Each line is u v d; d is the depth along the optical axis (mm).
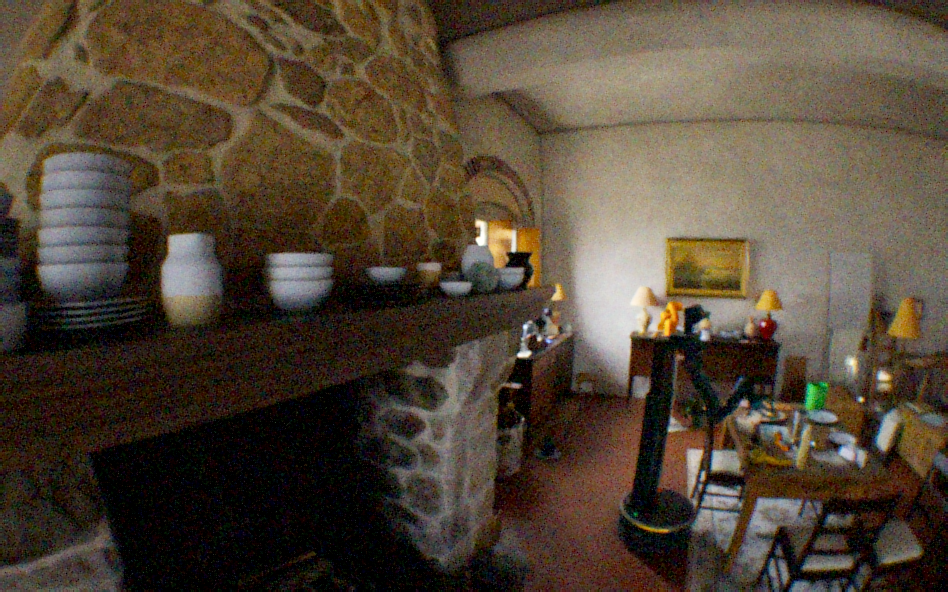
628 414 4430
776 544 1378
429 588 1432
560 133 5376
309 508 1692
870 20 1226
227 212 792
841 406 2549
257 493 1448
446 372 1449
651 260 4854
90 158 331
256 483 1448
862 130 3045
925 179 2517
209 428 1273
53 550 277
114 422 363
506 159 4433
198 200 722
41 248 305
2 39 503
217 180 775
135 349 353
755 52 1881
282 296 652
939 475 1256
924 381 2350
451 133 1891
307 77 1049
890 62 1245
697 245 4472
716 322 4431
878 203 3054
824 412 1992
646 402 2127
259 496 1454
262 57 897
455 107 3391
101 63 508
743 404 2457
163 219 654
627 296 5055
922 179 2552
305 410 1707
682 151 4502
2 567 176
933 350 2579
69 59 440
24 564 220
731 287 4283
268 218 888
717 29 1937
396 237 1337
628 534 2035
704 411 2241
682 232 4607
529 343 4049
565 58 2547
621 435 3836
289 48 1019
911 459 1729
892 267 2999
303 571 1093
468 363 1392
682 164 4522
